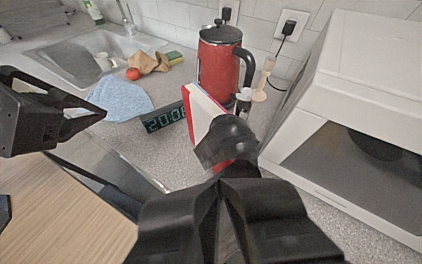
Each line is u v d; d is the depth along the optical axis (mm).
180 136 434
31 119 98
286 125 232
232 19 562
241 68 666
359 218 297
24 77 155
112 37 894
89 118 179
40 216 409
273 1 470
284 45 537
